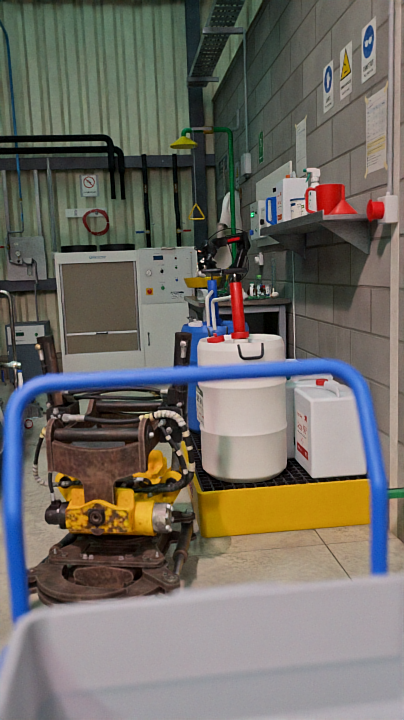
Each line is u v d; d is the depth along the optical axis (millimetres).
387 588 659
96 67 6711
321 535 2655
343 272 3061
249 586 659
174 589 1986
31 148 6567
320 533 2675
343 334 3110
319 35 3223
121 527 2061
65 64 6696
